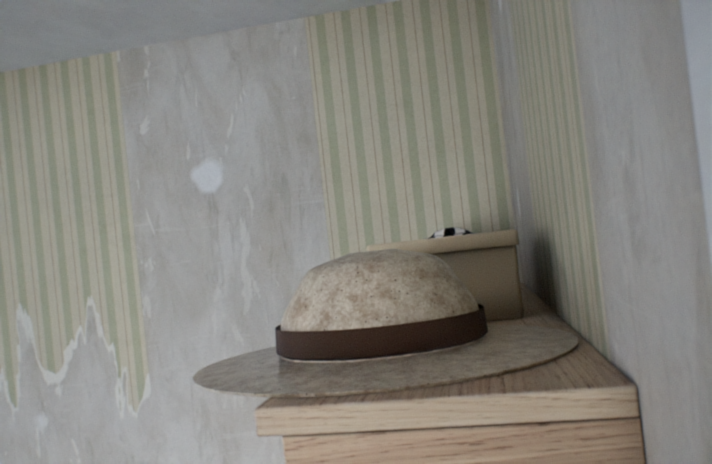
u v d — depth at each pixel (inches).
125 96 69.50
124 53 69.50
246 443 67.09
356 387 19.72
